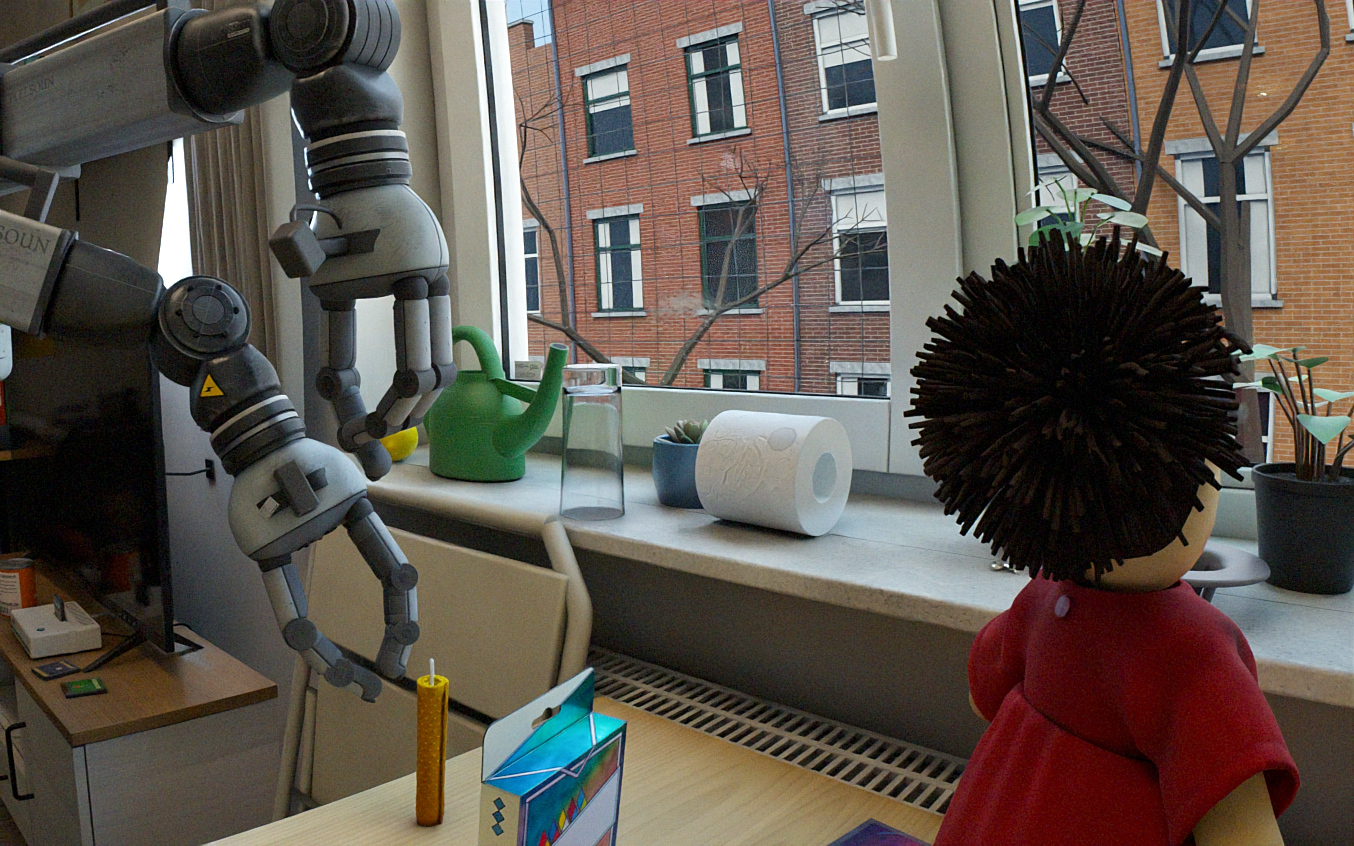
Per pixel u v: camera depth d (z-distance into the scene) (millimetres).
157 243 1843
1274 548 365
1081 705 253
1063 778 250
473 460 1000
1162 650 222
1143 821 216
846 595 531
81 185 2242
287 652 1480
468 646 824
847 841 426
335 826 538
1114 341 240
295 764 1078
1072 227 491
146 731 1266
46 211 603
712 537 682
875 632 612
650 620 826
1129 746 234
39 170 587
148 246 1885
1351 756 295
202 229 1435
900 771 520
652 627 824
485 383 1008
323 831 533
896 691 593
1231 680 199
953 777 510
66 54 613
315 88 480
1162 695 218
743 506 678
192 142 1465
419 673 879
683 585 790
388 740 922
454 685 832
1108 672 242
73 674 1438
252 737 1348
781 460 639
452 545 870
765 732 624
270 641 1530
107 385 1526
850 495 769
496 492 940
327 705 1028
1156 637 226
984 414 270
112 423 1517
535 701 386
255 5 512
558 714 400
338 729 1006
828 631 652
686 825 484
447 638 851
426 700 522
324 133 490
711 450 705
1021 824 261
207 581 1740
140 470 1419
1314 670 268
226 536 1654
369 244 479
